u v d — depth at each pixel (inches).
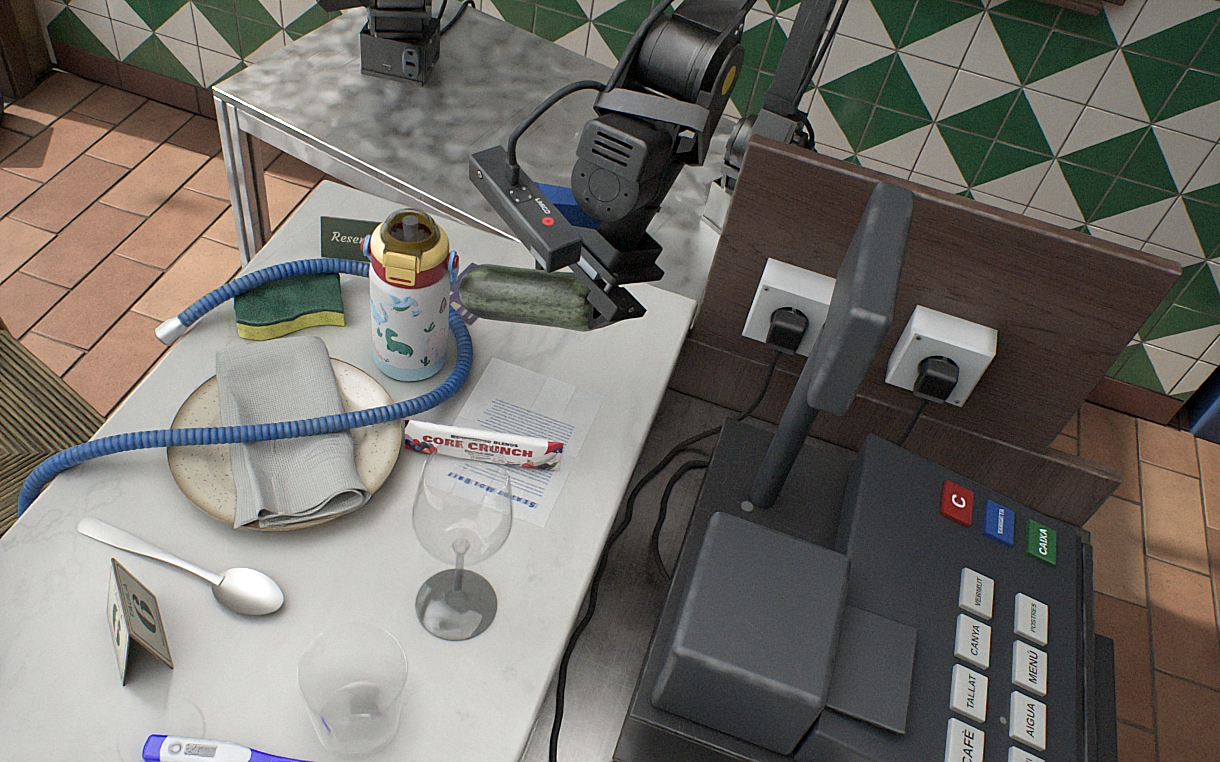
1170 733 78.65
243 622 32.89
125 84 114.20
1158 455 98.62
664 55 30.34
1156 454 98.68
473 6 67.49
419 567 35.10
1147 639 84.20
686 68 30.20
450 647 33.28
